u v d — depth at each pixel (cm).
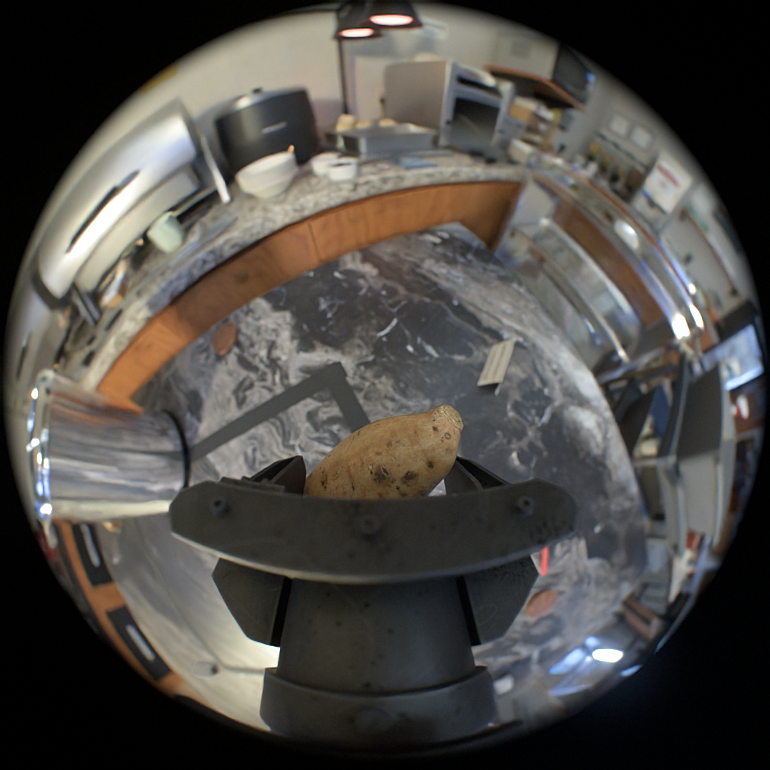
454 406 33.2
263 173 30.0
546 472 29.4
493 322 38.1
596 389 33.8
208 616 18.3
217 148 37.2
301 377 34.8
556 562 23.5
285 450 31.1
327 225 48.4
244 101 16.3
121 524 21.9
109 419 14.7
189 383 34.6
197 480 28.7
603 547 22.7
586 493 27.4
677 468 19.9
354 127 48.8
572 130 61.8
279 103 21.3
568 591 20.5
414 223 62.1
